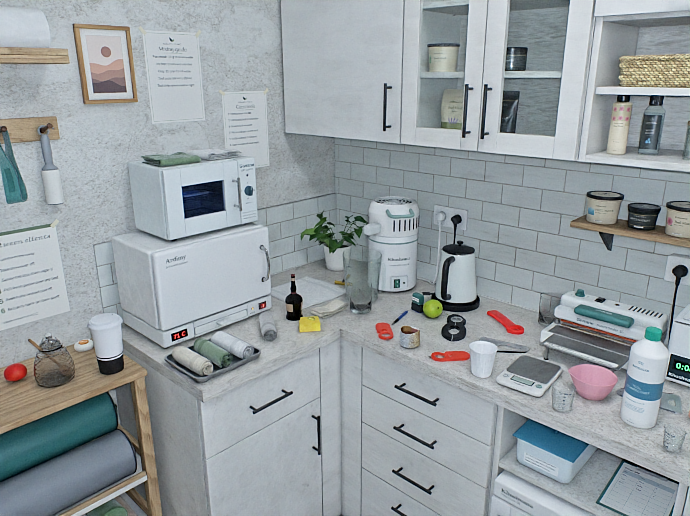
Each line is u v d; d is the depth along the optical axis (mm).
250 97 2168
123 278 1844
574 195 1854
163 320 1728
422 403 1761
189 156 1783
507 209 2034
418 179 2278
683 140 1597
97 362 1739
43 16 1487
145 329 1821
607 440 1339
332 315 2022
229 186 1863
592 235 1843
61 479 1598
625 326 1655
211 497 1677
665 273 1674
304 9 2073
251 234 1907
